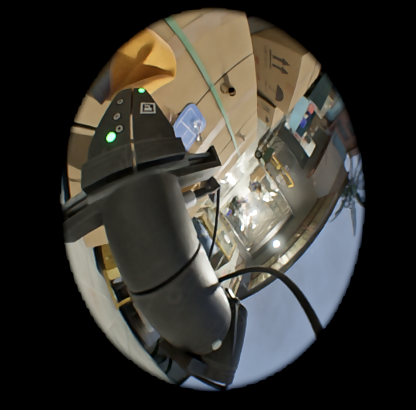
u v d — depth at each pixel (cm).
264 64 24.6
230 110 37.7
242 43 12.5
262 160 319.1
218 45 12.1
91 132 7.3
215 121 37.9
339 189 216.2
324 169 274.7
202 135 39.5
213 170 8.9
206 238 217.2
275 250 413.2
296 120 199.1
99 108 6.3
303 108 140.3
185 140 34.8
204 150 47.8
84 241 14.5
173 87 17.4
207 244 209.2
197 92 23.0
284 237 394.8
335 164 225.5
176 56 10.9
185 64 13.9
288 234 385.9
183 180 7.0
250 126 59.4
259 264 447.5
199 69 17.0
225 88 26.9
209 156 9.2
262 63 24.9
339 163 203.6
